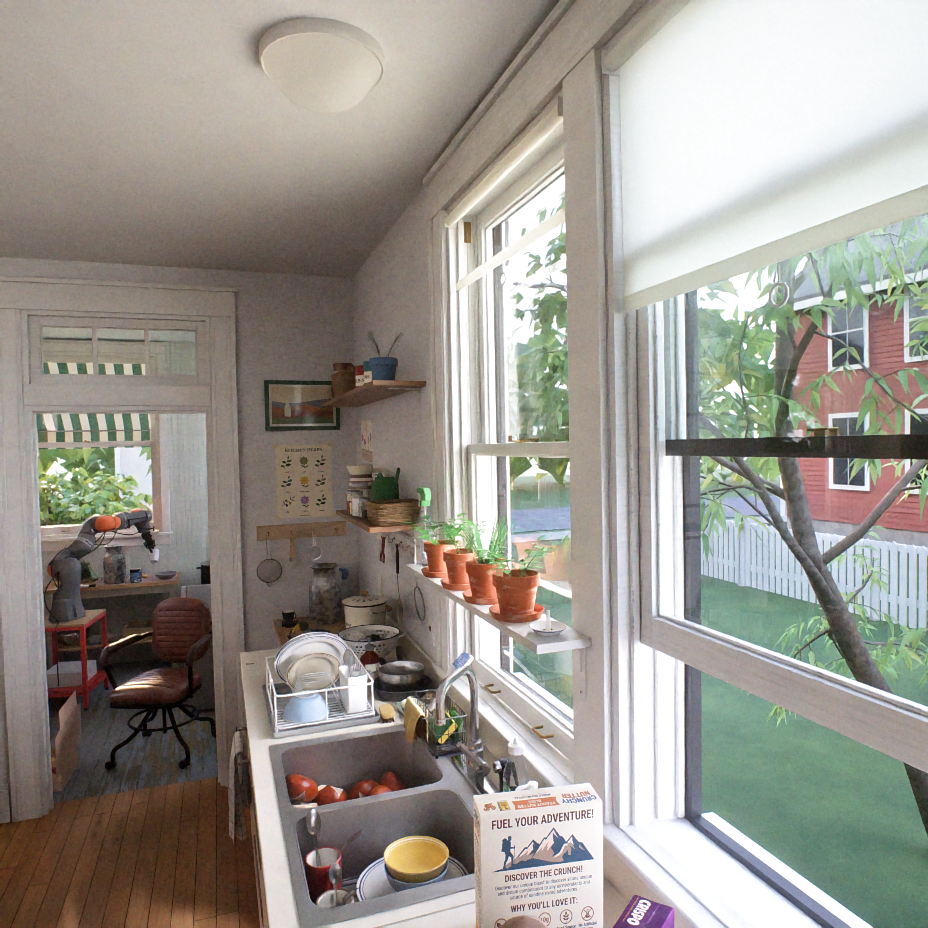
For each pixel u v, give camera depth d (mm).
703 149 1088
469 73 1721
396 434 2954
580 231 1393
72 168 2230
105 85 1725
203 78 1710
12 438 3229
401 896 1317
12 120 1889
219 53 1602
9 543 3232
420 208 2524
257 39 1551
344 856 1657
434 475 2364
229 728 3599
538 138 1591
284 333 3682
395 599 3055
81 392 3328
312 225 2888
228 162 2226
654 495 1304
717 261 1067
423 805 1726
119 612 5753
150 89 1754
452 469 2261
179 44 1560
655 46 1196
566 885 1087
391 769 2099
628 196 1291
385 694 2343
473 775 1770
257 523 3650
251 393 3628
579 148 1386
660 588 1304
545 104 1552
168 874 2841
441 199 2223
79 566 4832
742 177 1010
